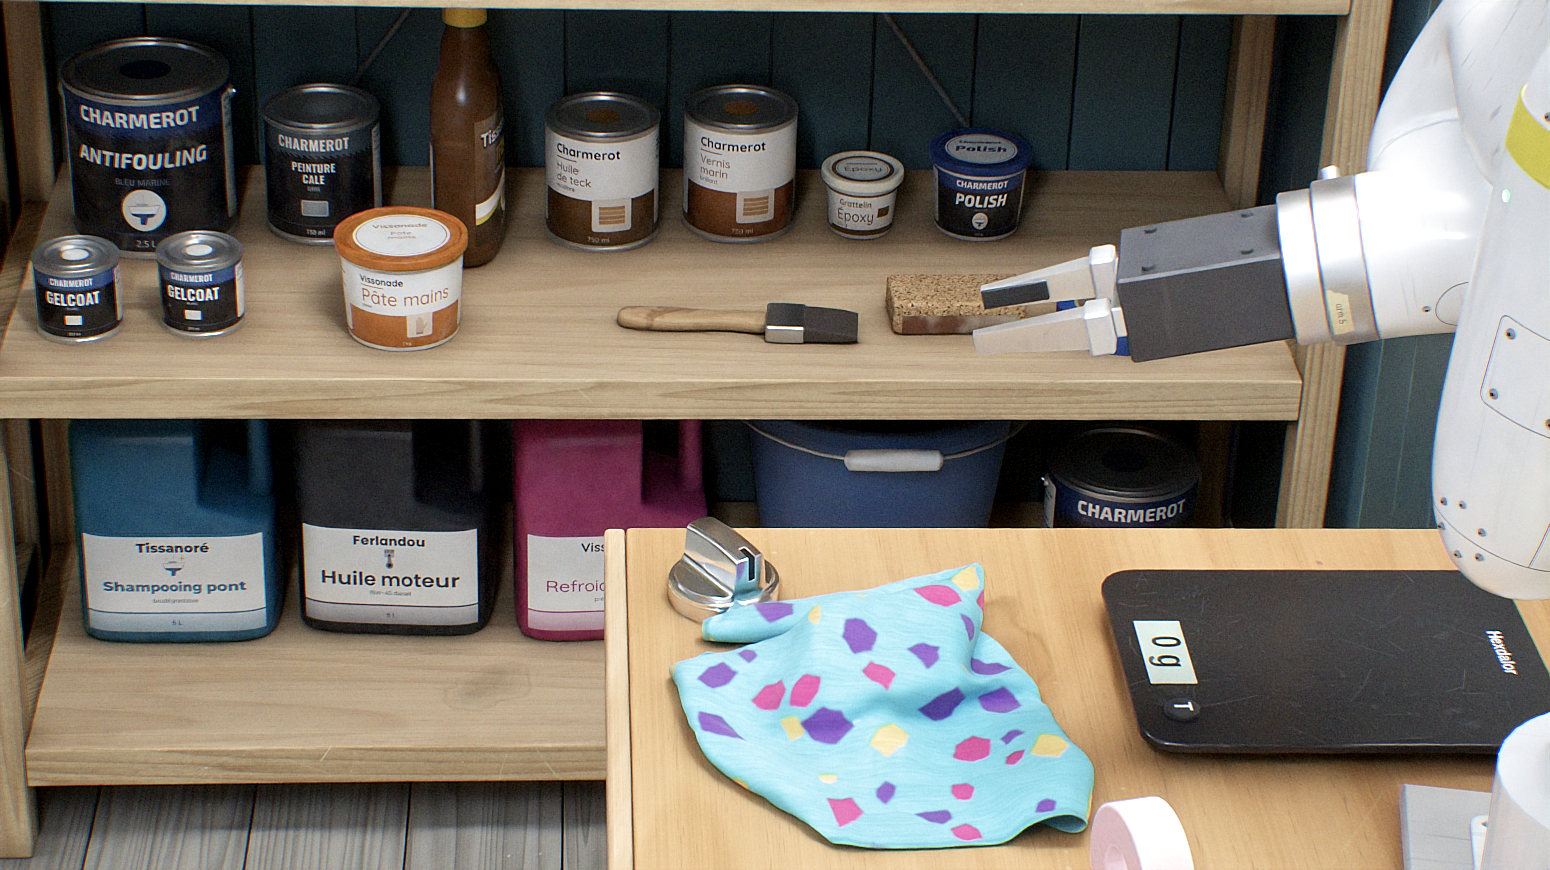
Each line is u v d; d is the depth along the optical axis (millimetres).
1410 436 2749
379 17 3184
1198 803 1631
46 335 2890
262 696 3096
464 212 3009
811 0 2699
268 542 3138
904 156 3283
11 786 3029
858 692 1655
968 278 2982
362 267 2855
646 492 3148
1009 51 3234
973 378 2881
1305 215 1511
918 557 1829
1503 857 1505
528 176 3225
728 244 3104
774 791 1610
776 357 2905
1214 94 3267
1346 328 1513
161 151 2990
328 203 3056
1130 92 3262
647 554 1823
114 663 3139
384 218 2918
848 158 3138
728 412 2880
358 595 3169
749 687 1680
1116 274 1531
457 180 2994
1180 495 3178
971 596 1726
